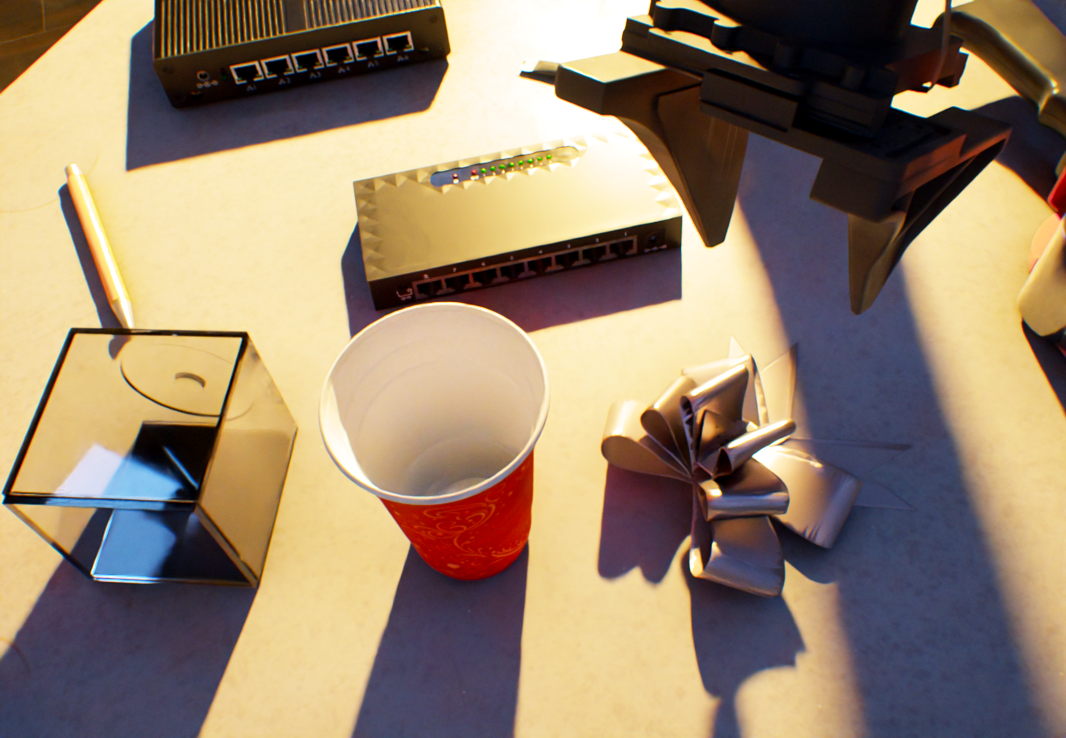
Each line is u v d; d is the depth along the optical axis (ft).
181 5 1.955
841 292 1.600
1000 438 1.434
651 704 1.263
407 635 1.337
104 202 1.842
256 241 1.759
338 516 1.445
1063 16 1.927
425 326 1.209
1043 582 1.312
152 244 1.774
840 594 1.324
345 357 1.167
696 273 1.644
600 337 1.586
